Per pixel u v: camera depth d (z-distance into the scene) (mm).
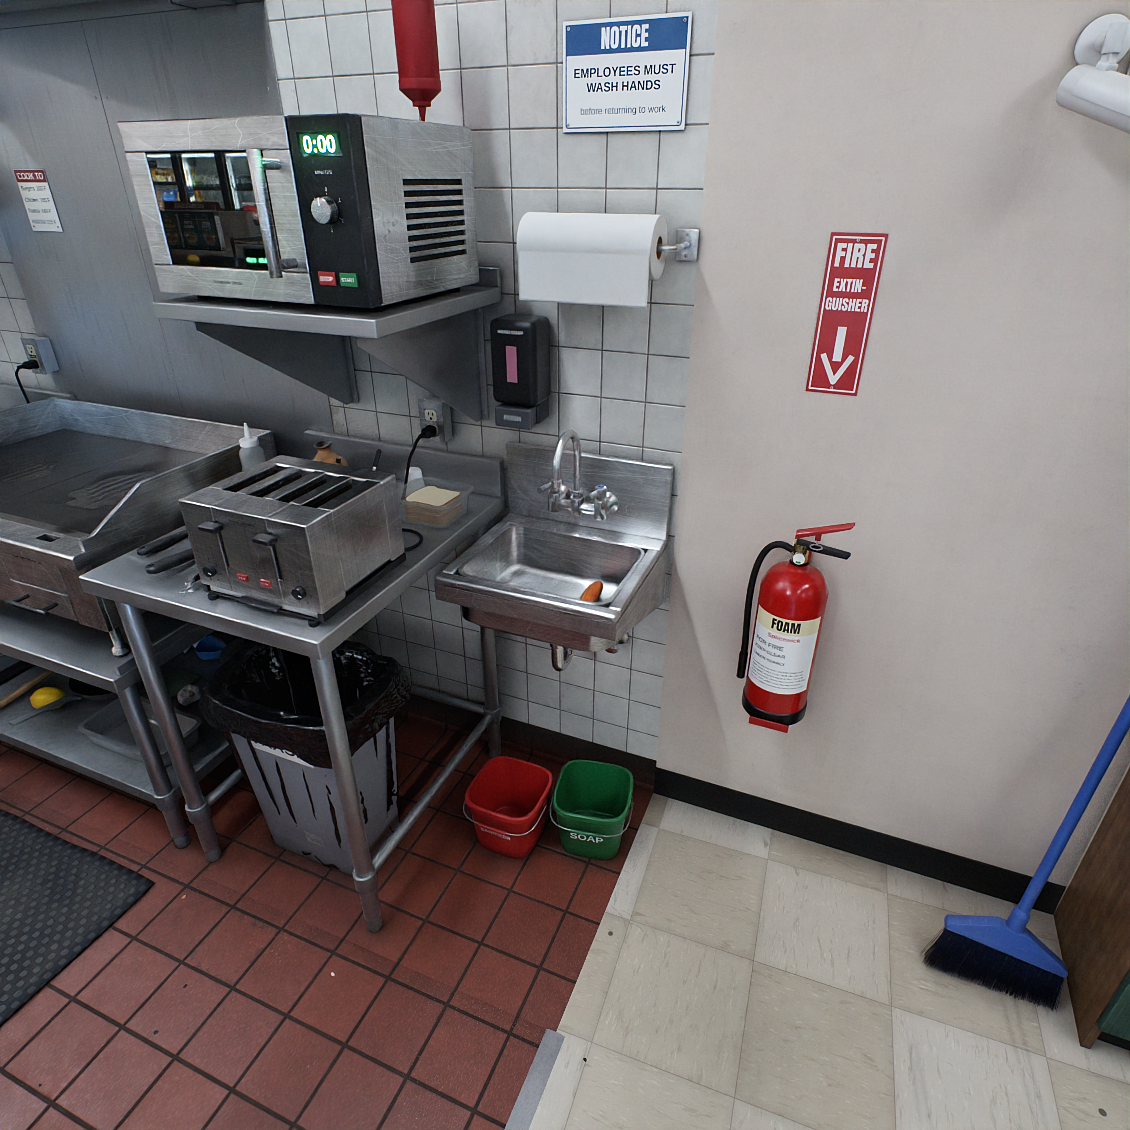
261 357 1612
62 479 1916
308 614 1327
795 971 1662
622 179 1429
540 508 1828
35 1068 1479
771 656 1590
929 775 1759
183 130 1232
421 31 1286
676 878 1883
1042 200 1191
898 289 1328
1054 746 1602
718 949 1709
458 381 1658
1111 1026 1442
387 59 1504
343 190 1165
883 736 1761
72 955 1686
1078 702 1538
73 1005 1592
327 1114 1407
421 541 1623
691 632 1845
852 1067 1482
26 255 2174
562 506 1725
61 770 2224
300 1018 1568
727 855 1947
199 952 1701
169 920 1775
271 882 1871
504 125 1471
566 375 1664
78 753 2010
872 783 1835
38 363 2298
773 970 1664
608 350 1598
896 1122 1396
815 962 1681
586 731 2150
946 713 1669
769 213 1355
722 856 1944
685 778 2075
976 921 1603
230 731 1707
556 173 1473
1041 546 1429
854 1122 1396
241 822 2045
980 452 1396
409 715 2433
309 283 1271
